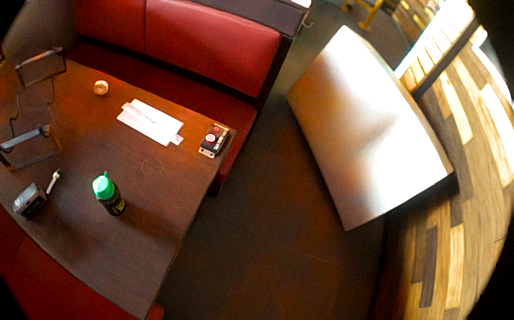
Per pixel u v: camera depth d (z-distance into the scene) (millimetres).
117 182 616
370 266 1447
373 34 3731
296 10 783
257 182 1575
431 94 1553
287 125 1886
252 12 850
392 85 1147
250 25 880
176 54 1107
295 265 1352
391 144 1183
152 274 524
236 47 974
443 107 1354
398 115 1134
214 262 1259
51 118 591
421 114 1216
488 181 759
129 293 481
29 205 456
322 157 1623
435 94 1494
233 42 958
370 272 1424
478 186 832
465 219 853
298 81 1792
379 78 1216
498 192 662
